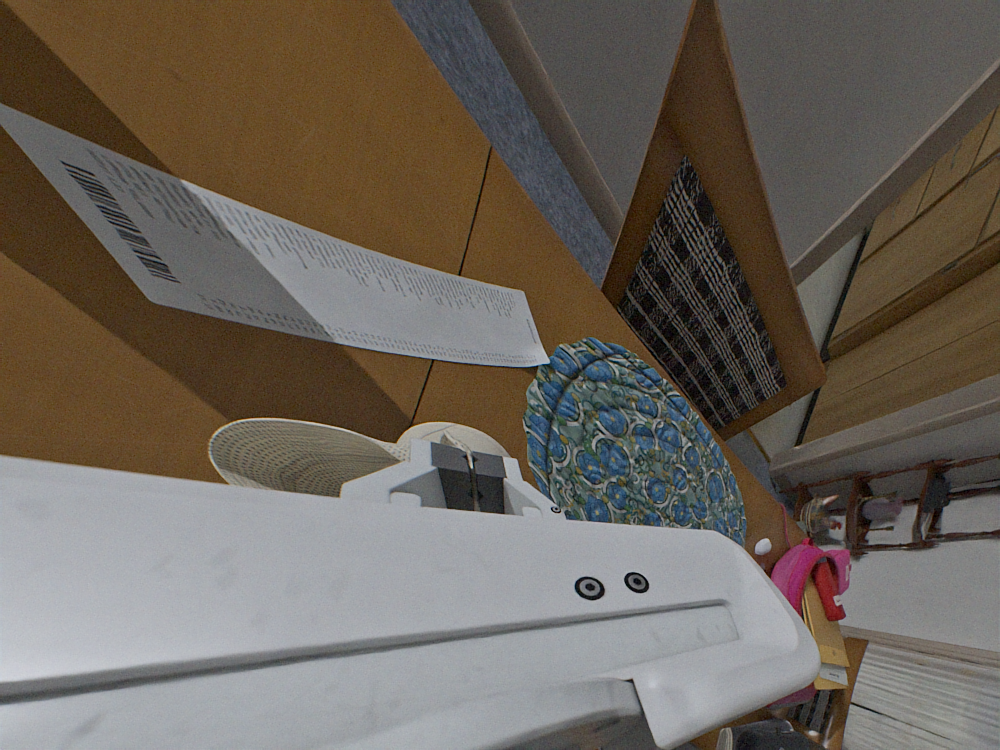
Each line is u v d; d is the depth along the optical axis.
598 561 0.079
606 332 0.439
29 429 0.229
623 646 0.068
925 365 1.605
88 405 0.237
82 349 0.235
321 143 0.282
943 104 0.778
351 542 0.056
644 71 0.857
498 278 0.355
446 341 0.331
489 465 0.100
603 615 0.070
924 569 1.695
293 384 0.278
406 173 0.309
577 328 0.413
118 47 0.241
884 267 1.913
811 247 0.995
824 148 0.854
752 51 0.789
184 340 0.251
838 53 0.763
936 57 0.744
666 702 0.058
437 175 0.321
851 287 2.055
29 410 0.229
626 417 0.471
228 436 0.114
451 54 0.871
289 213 0.274
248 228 0.263
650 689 0.060
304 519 0.055
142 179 0.243
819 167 0.878
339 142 0.287
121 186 0.240
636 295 0.552
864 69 0.768
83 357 0.235
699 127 0.415
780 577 0.798
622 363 0.454
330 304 0.286
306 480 0.133
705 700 0.054
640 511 0.513
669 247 0.495
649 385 0.489
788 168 0.893
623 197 1.050
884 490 1.869
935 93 0.771
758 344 0.598
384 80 0.301
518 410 0.379
